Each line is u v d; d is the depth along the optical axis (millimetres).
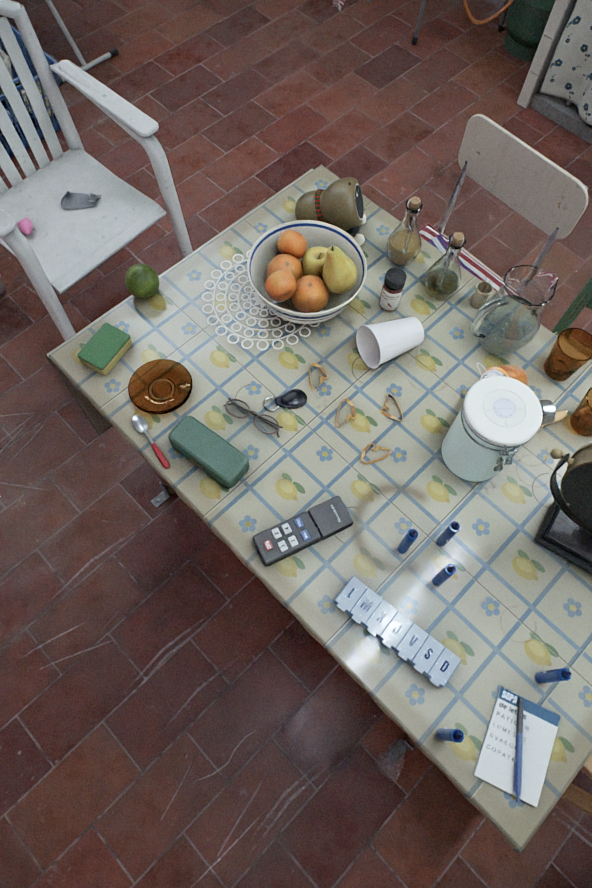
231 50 2811
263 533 1047
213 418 1166
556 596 1034
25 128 1796
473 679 976
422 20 2929
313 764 1585
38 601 1748
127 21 2890
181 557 1809
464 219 2394
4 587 1764
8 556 1802
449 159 2533
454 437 1057
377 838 1518
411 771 1581
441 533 1077
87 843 1504
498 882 1483
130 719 1622
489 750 929
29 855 1491
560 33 2406
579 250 2336
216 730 1615
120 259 2281
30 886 1466
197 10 2935
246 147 2544
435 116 2643
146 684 1660
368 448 1145
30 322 2155
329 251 1127
